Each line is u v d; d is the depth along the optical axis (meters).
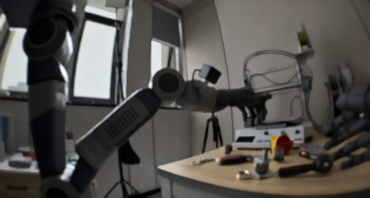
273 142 0.383
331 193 0.101
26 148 0.592
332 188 0.110
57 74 0.199
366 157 0.056
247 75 0.893
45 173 0.165
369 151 0.053
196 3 2.178
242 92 0.305
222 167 0.364
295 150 0.374
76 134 1.110
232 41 1.246
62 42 0.206
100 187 1.148
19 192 0.331
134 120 0.241
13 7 0.126
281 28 0.900
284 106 0.892
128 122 0.238
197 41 2.123
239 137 0.593
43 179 0.159
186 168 0.386
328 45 0.621
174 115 1.946
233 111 1.211
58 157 0.197
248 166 0.337
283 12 0.870
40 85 0.178
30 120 0.169
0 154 0.364
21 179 0.367
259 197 0.191
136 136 1.530
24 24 0.188
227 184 0.253
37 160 0.164
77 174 0.191
